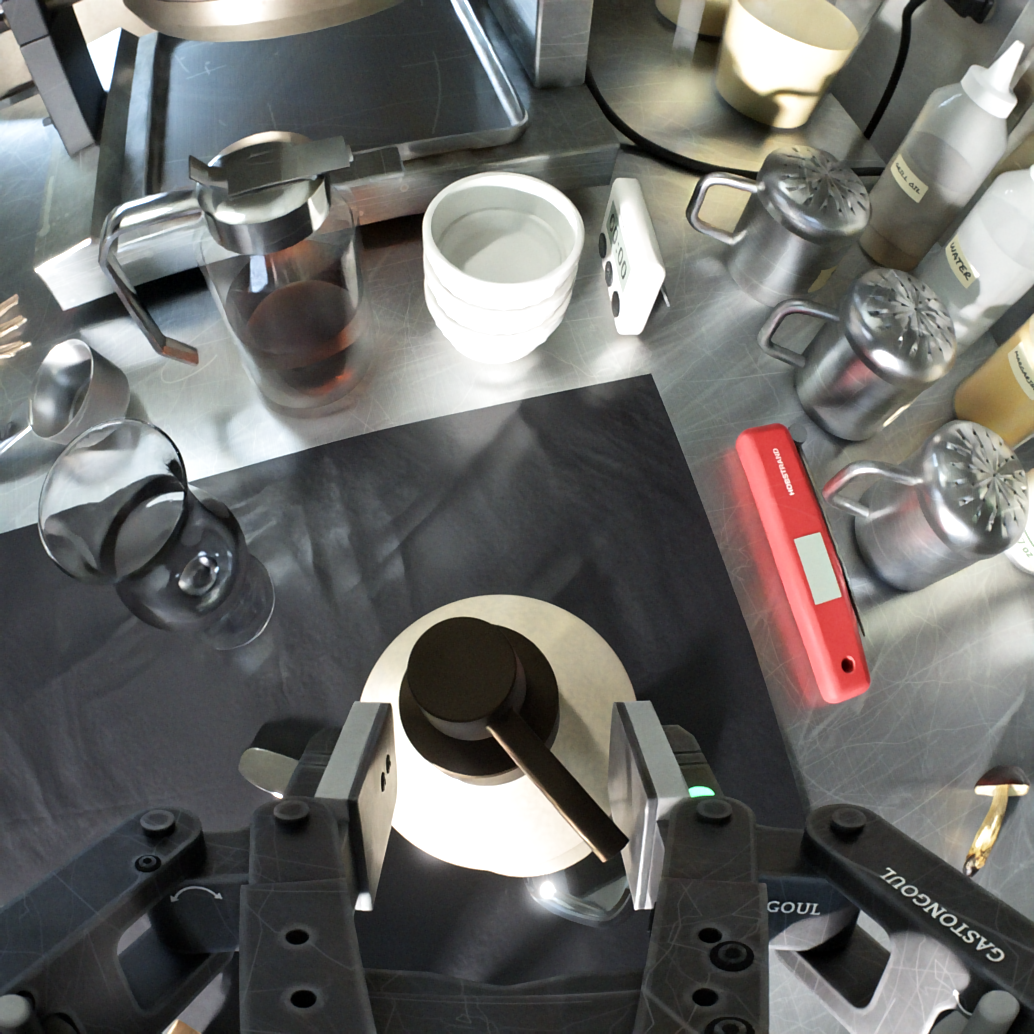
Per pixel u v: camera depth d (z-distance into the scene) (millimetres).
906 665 364
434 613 181
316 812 94
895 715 354
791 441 385
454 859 154
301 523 365
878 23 517
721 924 64
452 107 406
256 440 379
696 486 389
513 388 401
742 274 427
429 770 152
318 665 342
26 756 310
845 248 378
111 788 311
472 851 152
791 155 366
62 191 360
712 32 530
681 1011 53
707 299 433
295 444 380
